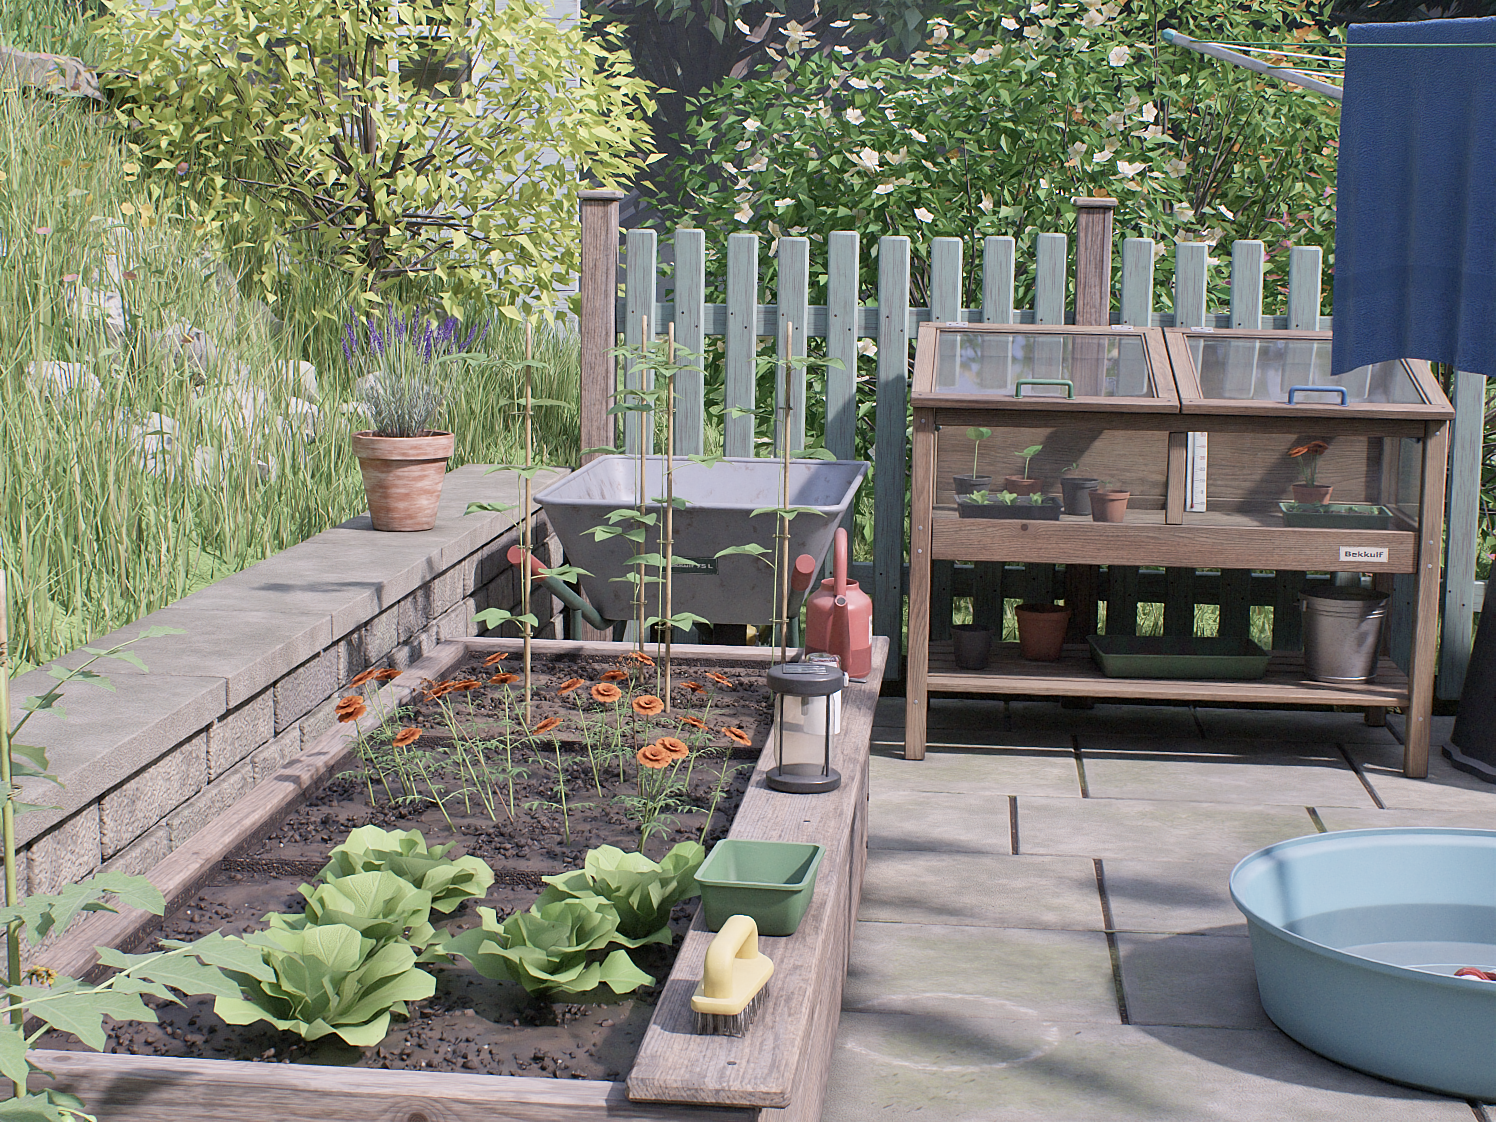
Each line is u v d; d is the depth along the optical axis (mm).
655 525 4522
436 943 2540
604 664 4130
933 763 4983
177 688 2965
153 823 2837
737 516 4491
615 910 2354
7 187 4721
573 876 2552
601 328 5542
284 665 3301
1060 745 5173
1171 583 5505
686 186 13213
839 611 3576
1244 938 3787
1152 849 4321
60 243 4829
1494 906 3723
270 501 4638
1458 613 5449
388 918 2370
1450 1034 3057
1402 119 3074
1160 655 5054
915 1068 3184
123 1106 2058
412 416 4475
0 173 4400
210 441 4773
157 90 6282
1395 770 4976
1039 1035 3320
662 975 2428
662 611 4622
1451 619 5452
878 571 5571
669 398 3648
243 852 2878
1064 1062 3214
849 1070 3172
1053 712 5519
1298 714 5539
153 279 5059
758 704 3809
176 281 5512
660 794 3195
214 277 5644
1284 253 7101
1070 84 6694
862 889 4035
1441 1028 3060
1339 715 5534
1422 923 3734
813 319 5519
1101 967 3631
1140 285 5413
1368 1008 3124
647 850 2912
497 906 2652
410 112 5738
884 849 4310
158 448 4435
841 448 5537
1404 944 3725
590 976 2290
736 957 2214
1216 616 6130
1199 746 5184
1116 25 7816
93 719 2777
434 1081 2049
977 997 3482
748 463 5271
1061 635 5265
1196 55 8222
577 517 4533
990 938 3771
